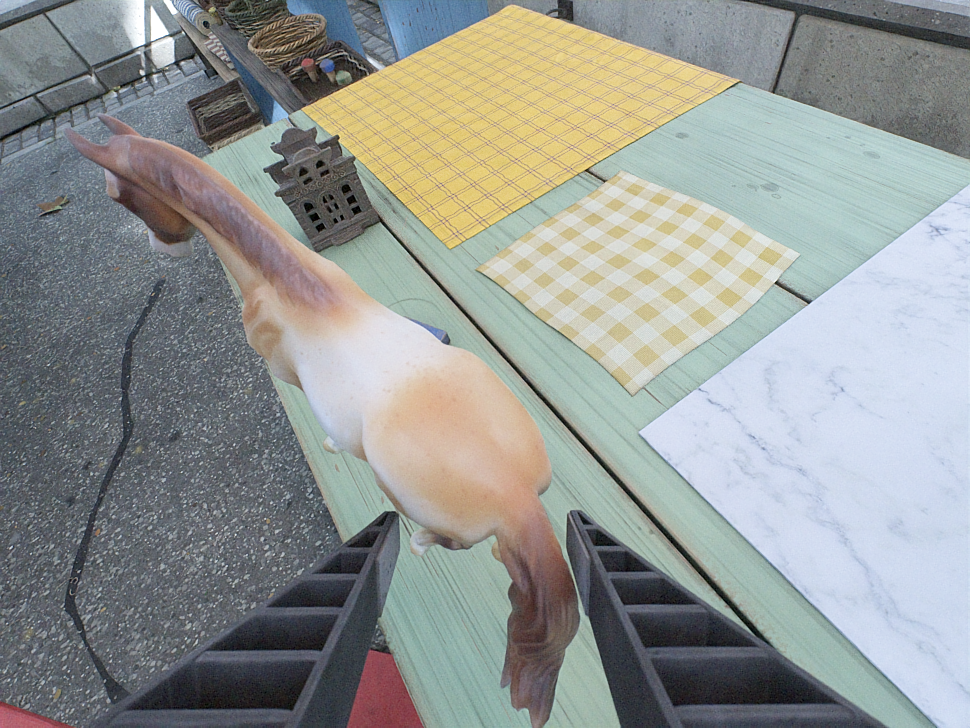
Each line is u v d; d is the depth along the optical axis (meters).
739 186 0.444
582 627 0.263
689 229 0.423
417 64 0.736
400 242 0.502
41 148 2.611
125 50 2.869
